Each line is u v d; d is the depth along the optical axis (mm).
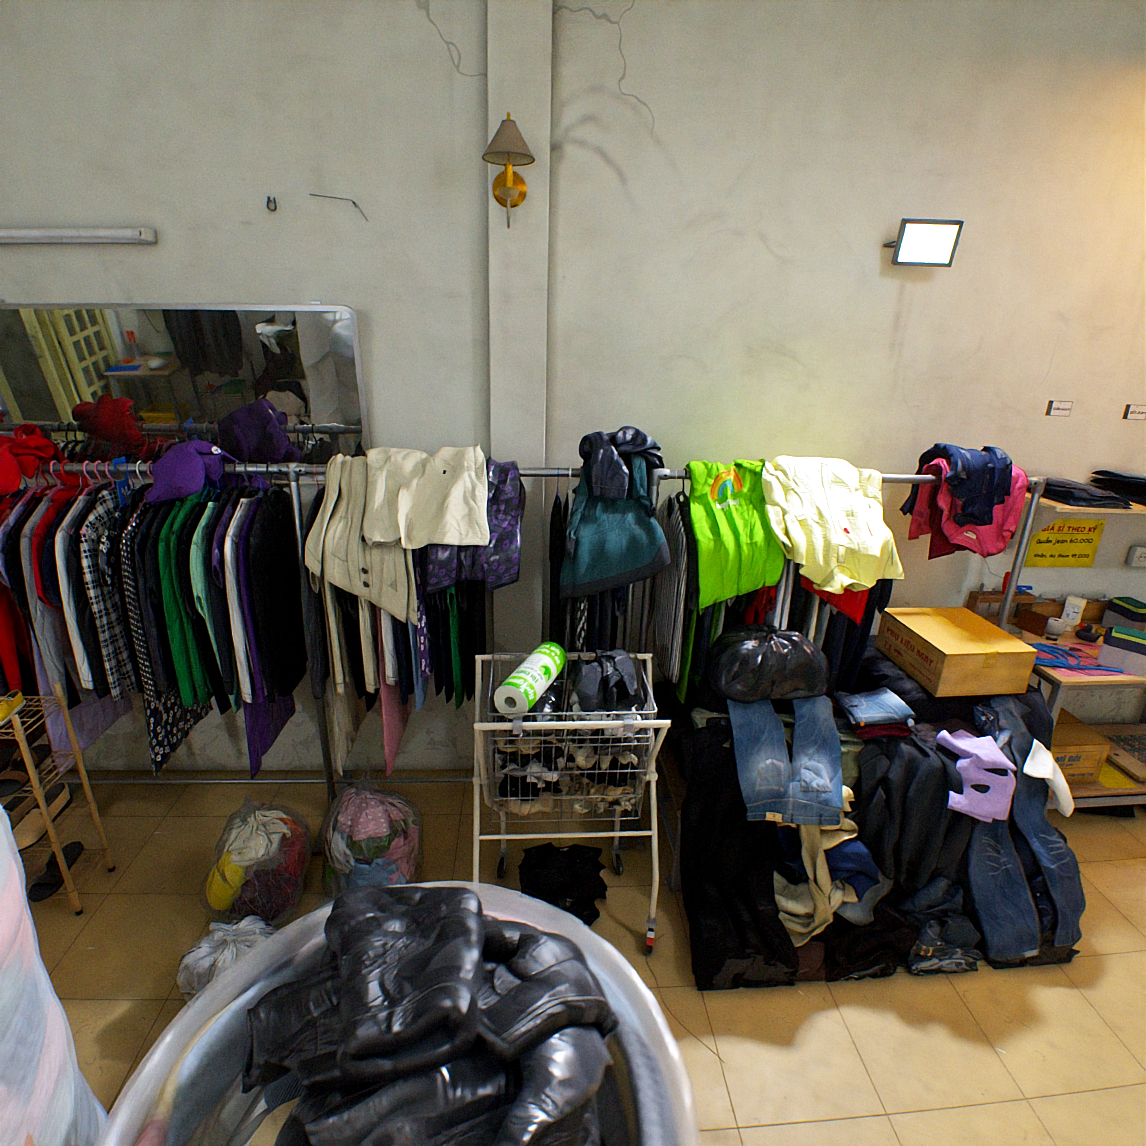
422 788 2781
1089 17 2066
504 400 2307
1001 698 2142
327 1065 685
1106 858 2453
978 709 2148
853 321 2368
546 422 2422
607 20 2000
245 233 2139
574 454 2470
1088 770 2564
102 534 2035
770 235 2250
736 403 2444
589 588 2044
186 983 1721
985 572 2758
